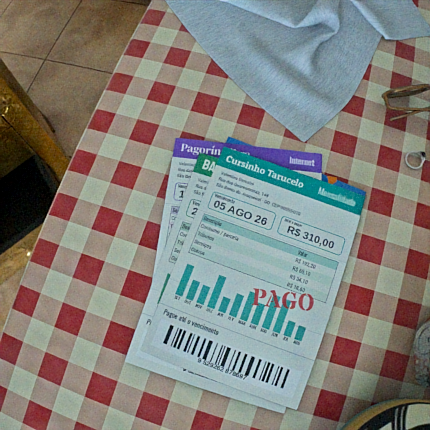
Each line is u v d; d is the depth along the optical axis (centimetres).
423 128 42.6
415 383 35.3
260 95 43.8
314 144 42.2
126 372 36.4
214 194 40.6
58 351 37.0
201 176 41.1
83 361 36.8
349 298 37.8
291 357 36.1
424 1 48.0
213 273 38.4
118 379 36.3
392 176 41.1
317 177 40.9
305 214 39.8
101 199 41.1
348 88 43.9
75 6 145.0
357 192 40.4
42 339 37.4
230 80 44.6
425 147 41.9
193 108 43.7
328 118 42.8
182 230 39.7
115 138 43.0
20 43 141.0
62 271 39.2
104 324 37.7
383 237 39.3
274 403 35.0
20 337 37.4
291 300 37.5
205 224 39.7
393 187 40.7
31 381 36.2
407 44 45.8
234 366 36.0
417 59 45.2
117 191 41.3
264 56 44.4
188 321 37.2
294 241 39.1
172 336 36.9
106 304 38.2
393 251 38.9
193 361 36.2
